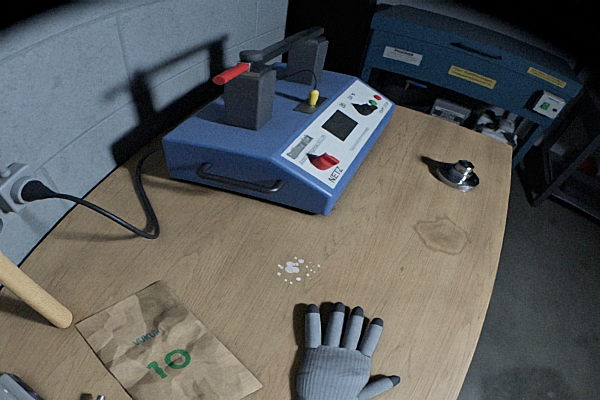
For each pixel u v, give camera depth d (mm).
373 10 1278
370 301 609
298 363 571
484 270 642
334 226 657
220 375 552
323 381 545
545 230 1766
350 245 644
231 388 547
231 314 593
